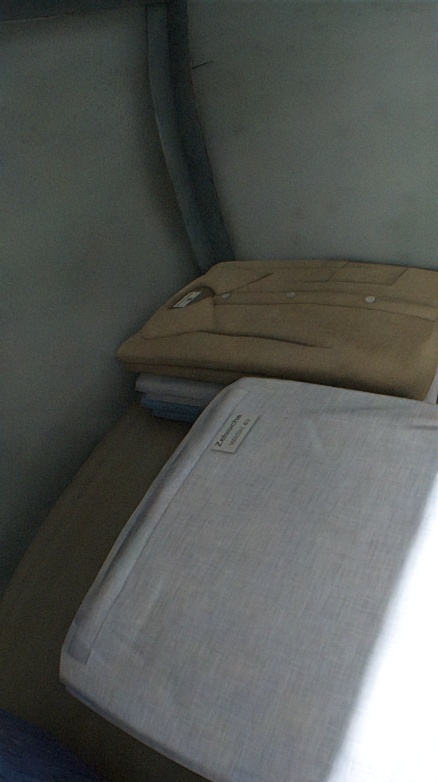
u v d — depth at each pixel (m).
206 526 0.193
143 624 0.168
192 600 0.173
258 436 0.222
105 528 0.322
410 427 0.221
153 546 0.188
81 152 0.206
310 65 0.247
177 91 0.232
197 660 0.160
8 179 0.140
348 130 0.324
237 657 0.160
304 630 0.166
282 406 0.234
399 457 0.210
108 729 0.236
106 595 0.175
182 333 0.330
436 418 0.226
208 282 0.373
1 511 0.301
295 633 0.165
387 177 0.370
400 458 0.210
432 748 0.143
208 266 0.450
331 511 0.195
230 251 0.442
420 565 0.180
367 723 0.148
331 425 0.223
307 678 0.156
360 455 0.212
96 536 0.318
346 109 0.300
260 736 0.145
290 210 0.427
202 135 0.297
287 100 0.291
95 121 0.188
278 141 0.342
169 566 0.182
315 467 0.208
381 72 0.254
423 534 0.187
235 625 0.167
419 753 0.142
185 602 0.173
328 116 0.310
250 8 0.144
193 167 0.336
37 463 0.336
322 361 0.289
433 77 0.253
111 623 0.167
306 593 0.174
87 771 0.199
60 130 0.153
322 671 0.157
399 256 0.457
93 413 0.394
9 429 0.289
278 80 0.265
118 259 0.343
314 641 0.164
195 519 0.195
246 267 0.394
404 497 0.197
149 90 0.216
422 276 0.350
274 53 0.227
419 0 0.153
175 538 0.190
